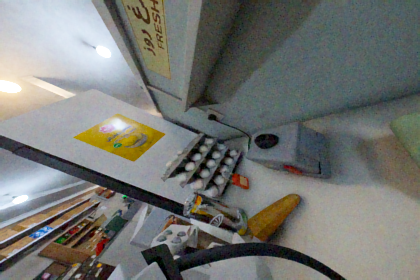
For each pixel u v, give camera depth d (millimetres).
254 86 226
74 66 1410
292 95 212
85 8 1148
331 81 164
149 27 196
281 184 194
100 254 1247
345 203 120
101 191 4070
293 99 219
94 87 1796
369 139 143
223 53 188
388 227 92
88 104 630
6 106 1200
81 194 3743
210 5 89
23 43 1011
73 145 514
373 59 127
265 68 184
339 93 175
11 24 907
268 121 322
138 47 250
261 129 382
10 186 1869
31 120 514
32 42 1044
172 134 691
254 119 341
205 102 323
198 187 283
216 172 375
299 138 160
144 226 793
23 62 1085
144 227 790
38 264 1809
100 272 1682
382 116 149
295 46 143
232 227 178
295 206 149
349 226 108
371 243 93
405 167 106
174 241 55
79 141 528
